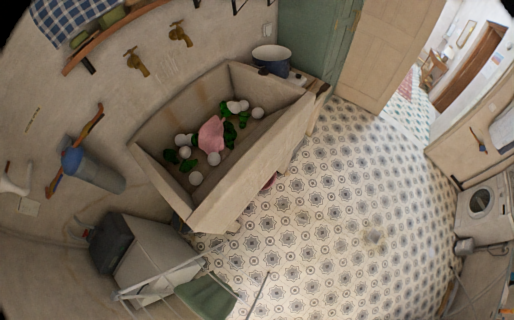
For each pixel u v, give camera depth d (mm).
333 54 878
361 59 1190
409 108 1770
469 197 988
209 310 509
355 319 950
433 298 879
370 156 1471
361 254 1157
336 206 1308
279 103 767
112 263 550
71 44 114
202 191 630
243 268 1154
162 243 859
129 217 752
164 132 695
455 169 1190
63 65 149
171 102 634
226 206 553
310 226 1259
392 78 1150
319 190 1360
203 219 458
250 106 949
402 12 538
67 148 279
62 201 345
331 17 576
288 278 1121
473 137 769
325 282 1096
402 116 1696
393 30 737
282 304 1046
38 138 170
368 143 1525
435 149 1319
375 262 1121
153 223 985
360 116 1657
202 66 666
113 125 467
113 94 393
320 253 1181
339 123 1611
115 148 530
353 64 1290
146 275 582
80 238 437
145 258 612
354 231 1228
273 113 814
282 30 828
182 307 848
